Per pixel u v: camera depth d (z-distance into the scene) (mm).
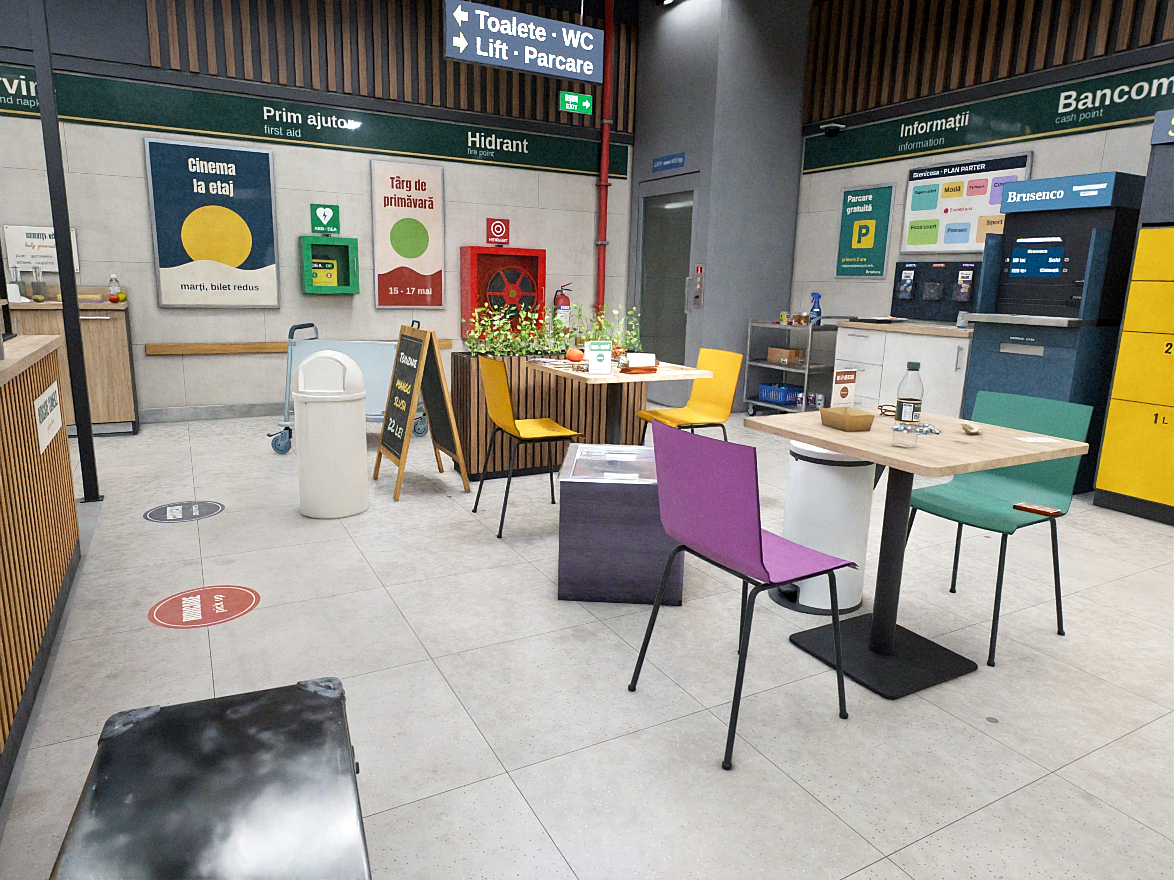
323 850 1057
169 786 1179
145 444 4949
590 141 6941
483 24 4999
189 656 2254
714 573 3008
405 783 1717
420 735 1897
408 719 1964
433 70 6114
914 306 5680
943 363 4930
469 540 3310
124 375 5113
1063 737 1962
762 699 2104
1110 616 2705
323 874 1015
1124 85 4343
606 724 1965
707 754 1852
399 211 6204
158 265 5455
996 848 1565
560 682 2164
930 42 5372
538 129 6653
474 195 6518
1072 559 3273
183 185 5432
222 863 1029
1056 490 2465
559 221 6953
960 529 2767
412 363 3912
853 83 6001
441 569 2974
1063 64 4615
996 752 1890
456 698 2068
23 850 1490
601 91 6864
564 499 2639
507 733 1915
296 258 5922
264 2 5452
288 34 5594
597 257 7217
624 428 4685
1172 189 3663
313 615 2545
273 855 1046
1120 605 2803
